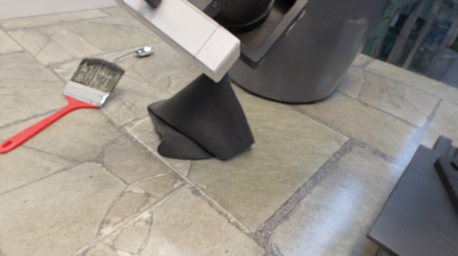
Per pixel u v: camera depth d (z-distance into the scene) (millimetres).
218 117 367
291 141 421
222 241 280
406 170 326
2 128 368
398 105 553
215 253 270
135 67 544
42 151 345
